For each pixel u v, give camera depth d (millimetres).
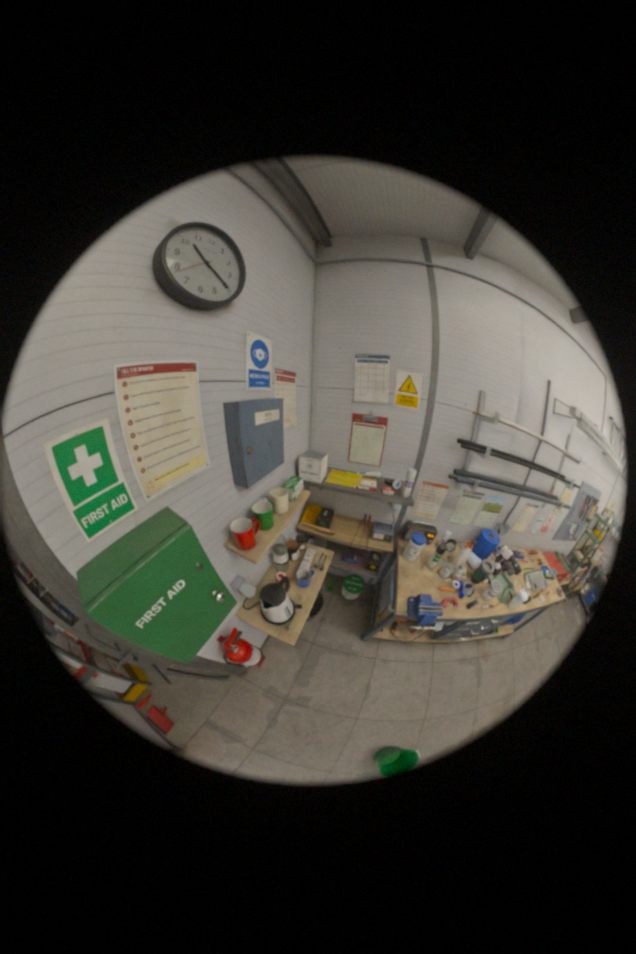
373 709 400
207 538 480
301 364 862
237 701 438
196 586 299
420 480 1018
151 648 133
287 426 859
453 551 965
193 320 263
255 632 850
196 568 301
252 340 478
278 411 642
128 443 221
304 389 971
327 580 1700
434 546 1046
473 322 474
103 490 175
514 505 715
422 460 963
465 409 736
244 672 707
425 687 456
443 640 736
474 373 619
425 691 419
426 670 611
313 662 870
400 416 922
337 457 1186
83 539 119
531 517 655
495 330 417
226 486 545
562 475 378
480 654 489
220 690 491
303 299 674
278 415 648
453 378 696
